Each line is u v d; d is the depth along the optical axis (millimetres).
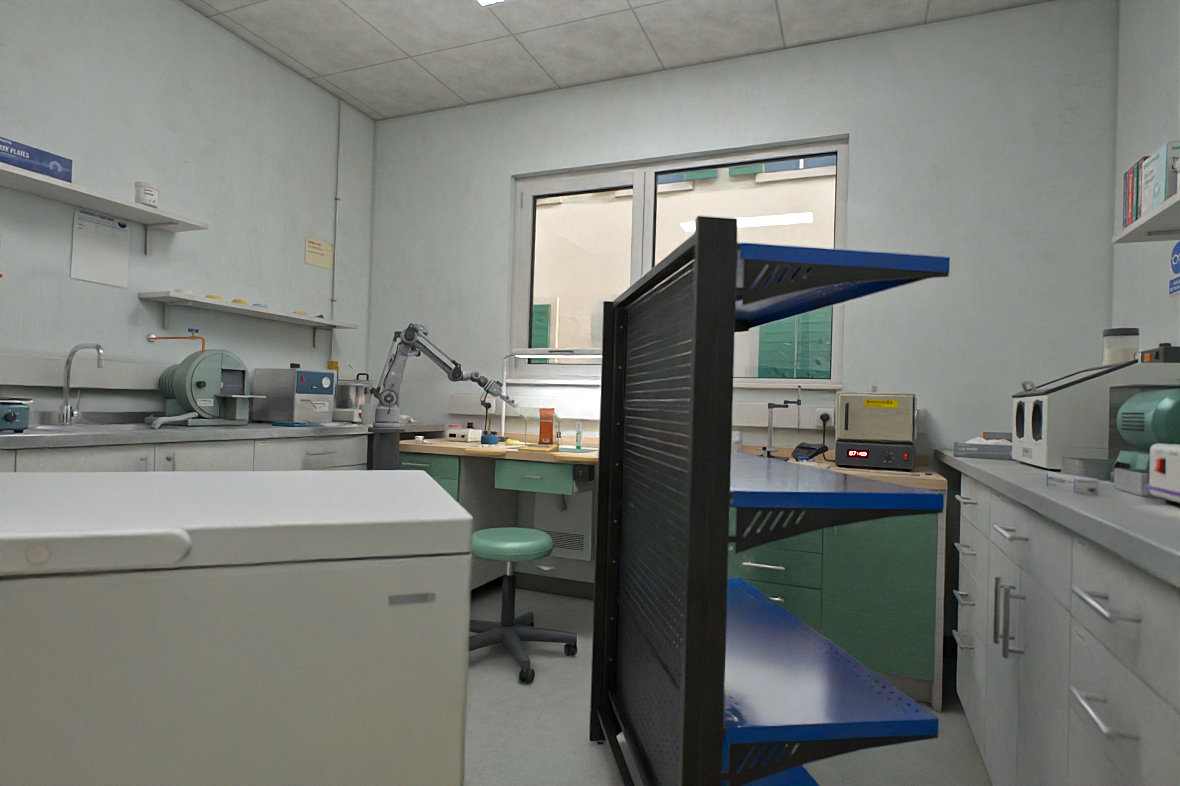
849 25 2897
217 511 1020
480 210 3745
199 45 2973
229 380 2772
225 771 917
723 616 1067
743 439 3130
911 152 2878
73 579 855
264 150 3310
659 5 2797
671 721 1379
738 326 2038
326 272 3716
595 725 1956
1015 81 2731
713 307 1070
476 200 3757
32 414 2387
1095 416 1719
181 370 2609
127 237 2696
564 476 2832
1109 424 1657
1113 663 920
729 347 1073
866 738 1119
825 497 1111
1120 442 1648
